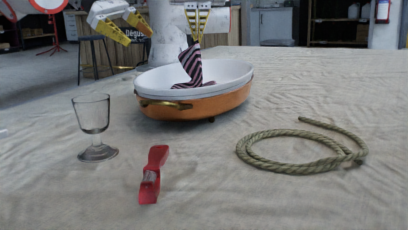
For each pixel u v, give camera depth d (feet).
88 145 2.015
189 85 2.746
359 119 2.231
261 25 22.674
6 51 28.676
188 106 2.095
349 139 1.938
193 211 1.350
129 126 2.289
